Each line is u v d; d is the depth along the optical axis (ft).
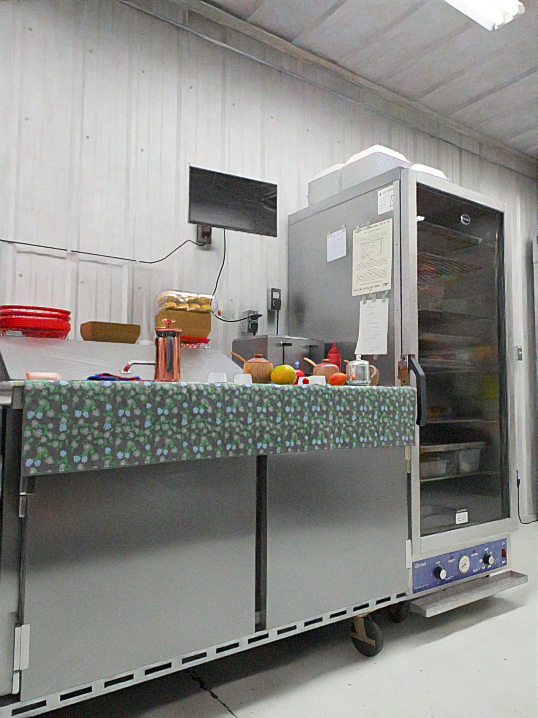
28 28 6.853
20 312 5.969
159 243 7.725
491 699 5.225
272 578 5.306
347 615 5.904
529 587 8.297
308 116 9.471
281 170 9.067
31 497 4.094
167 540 4.701
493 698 5.242
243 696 5.248
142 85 7.706
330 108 9.776
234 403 5.010
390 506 6.298
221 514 5.018
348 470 5.951
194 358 6.542
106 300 7.239
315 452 5.696
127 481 4.524
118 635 4.416
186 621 4.764
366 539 6.053
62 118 7.040
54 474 4.196
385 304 7.082
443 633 6.670
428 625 6.900
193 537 4.843
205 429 4.817
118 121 7.474
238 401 5.036
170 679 5.552
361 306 7.451
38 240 6.791
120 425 4.379
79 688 4.271
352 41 9.107
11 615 4.116
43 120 6.902
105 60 7.412
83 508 4.308
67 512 4.237
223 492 5.042
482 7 7.587
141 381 4.560
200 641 4.831
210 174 7.048
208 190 7.022
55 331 6.402
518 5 7.661
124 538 4.485
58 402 4.116
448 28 8.769
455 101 10.941
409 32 8.872
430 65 9.754
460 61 9.632
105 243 7.282
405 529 6.423
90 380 4.683
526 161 13.399
